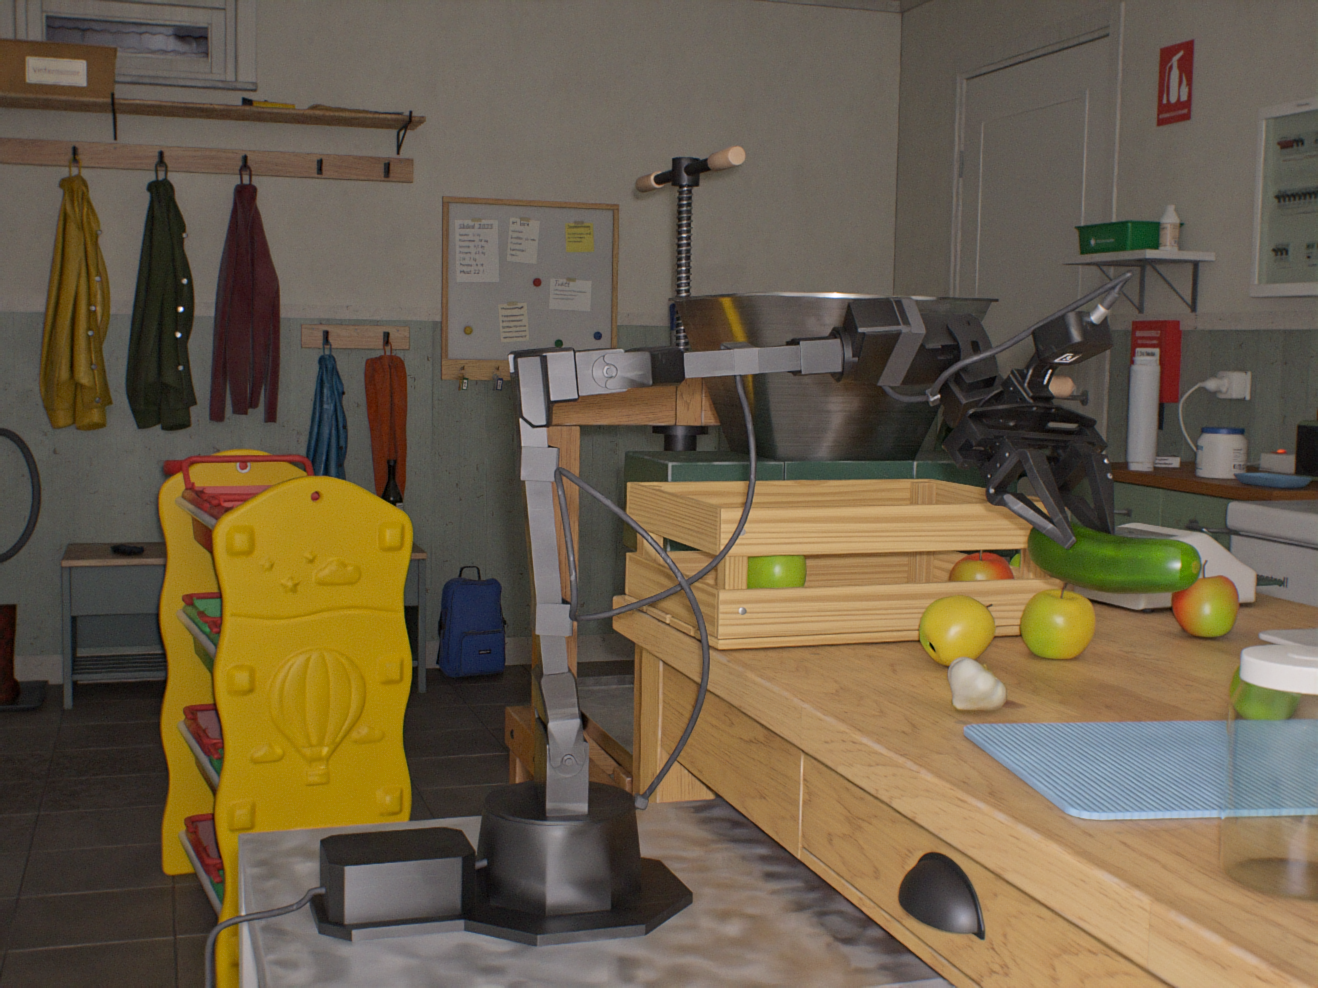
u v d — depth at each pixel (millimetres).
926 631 1389
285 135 5269
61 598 5193
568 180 5567
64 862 3450
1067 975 940
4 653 4840
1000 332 5236
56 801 3898
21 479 5123
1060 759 1068
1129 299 4451
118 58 5209
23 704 4901
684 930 1246
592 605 5736
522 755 2801
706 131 5699
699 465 2000
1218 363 4151
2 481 5107
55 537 5170
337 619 2765
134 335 5053
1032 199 5037
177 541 3318
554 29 5503
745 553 1444
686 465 1995
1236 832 927
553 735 1251
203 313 5234
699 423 2687
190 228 5207
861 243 5918
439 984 1133
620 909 1264
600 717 2734
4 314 5062
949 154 5510
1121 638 1552
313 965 1162
